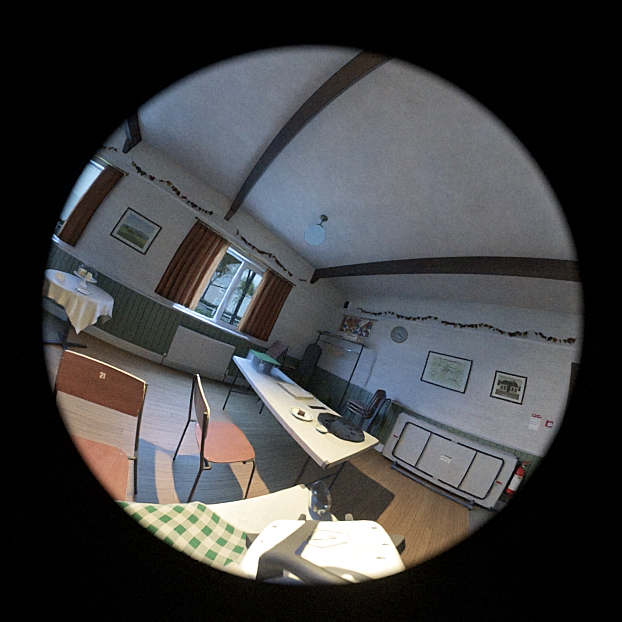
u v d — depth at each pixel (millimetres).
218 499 665
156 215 1676
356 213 1815
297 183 1680
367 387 2956
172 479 619
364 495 1136
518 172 492
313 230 1911
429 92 412
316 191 1713
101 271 1279
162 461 699
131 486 386
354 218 1906
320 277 3625
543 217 572
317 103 664
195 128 1061
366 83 513
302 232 2626
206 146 1328
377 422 2510
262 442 1568
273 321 3150
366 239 2183
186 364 2197
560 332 969
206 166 1672
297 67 481
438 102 445
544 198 464
